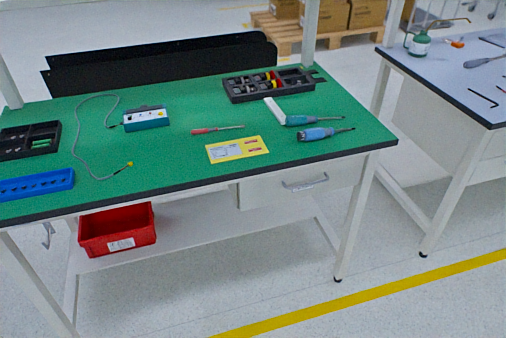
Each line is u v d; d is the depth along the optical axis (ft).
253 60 5.061
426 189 6.709
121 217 5.333
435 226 5.089
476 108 4.022
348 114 3.852
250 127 3.694
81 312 4.957
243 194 3.520
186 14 14.921
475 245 5.712
